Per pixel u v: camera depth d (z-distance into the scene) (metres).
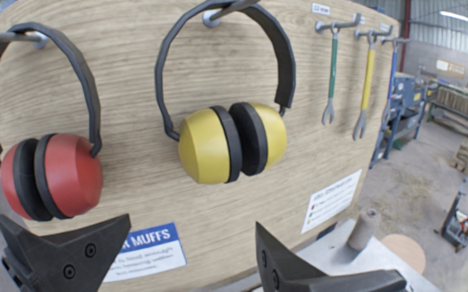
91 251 0.073
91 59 0.182
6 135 0.146
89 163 0.151
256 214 0.391
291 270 0.062
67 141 0.141
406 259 0.698
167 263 0.333
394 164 2.400
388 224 1.514
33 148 0.133
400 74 2.181
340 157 0.460
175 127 0.255
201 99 0.258
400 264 0.444
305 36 0.295
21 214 0.104
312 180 0.437
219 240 0.372
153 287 0.345
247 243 0.418
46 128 0.177
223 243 0.382
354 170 0.525
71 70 0.175
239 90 0.278
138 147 0.241
